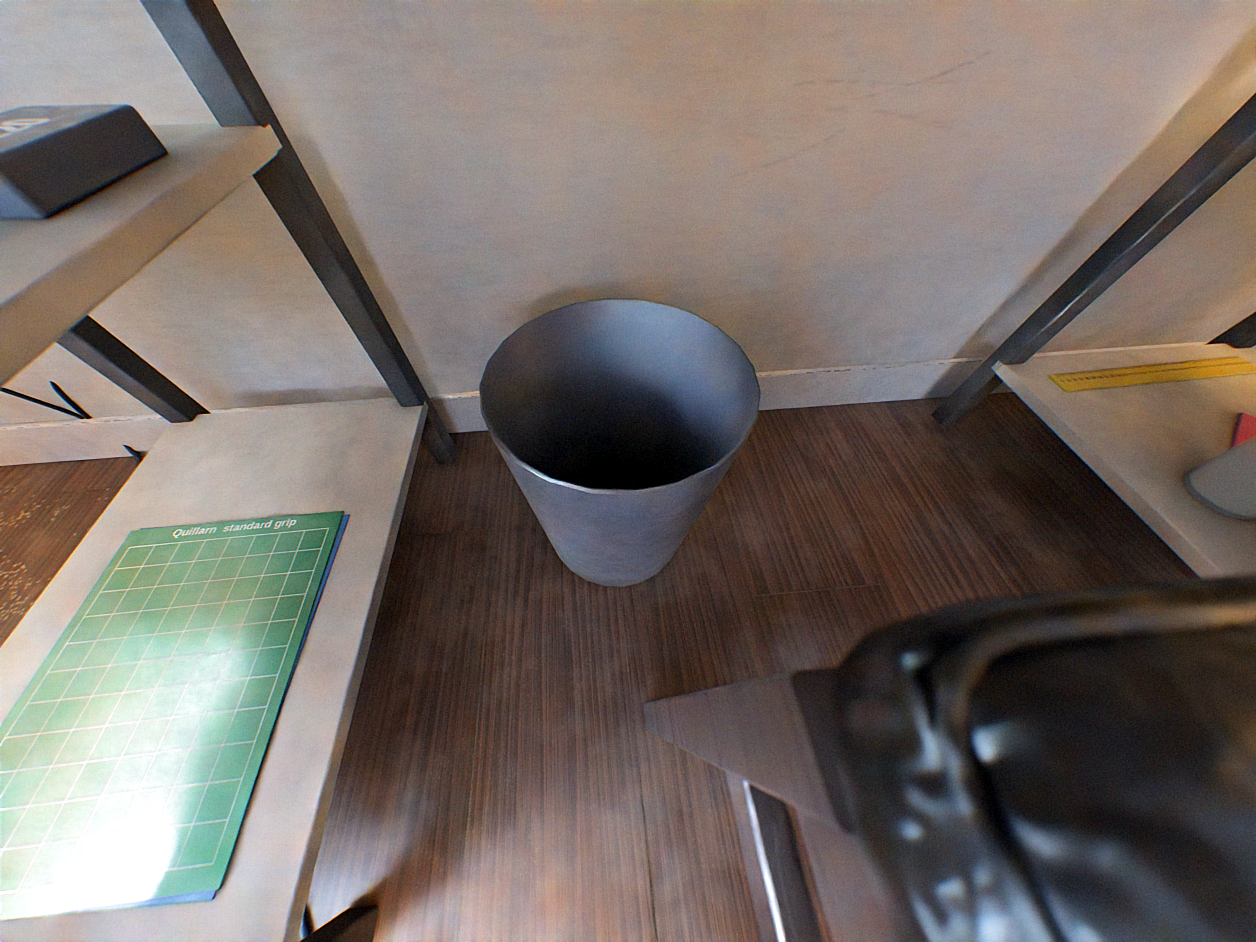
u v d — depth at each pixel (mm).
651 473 610
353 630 363
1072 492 602
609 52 326
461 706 445
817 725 106
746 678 459
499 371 372
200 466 476
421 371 582
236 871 270
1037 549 548
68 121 210
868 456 647
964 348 641
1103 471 469
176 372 546
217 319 487
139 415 599
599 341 448
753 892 168
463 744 425
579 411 518
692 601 512
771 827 162
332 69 320
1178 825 50
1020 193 448
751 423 308
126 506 444
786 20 320
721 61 336
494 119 354
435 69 325
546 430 494
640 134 373
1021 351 548
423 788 403
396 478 462
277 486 458
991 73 358
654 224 440
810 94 359
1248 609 74
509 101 345
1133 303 595
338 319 502
